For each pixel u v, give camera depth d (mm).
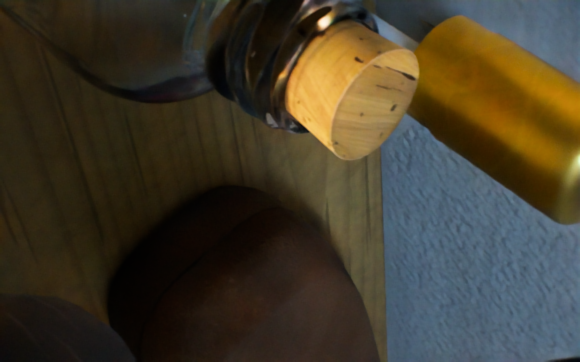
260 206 291
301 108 139
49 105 247
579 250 335
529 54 211
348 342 318
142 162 279
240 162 308
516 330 392
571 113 199
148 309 280
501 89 205
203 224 288
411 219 405
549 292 362
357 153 142
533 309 375
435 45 214
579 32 281
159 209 294
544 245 348
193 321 275
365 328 320
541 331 379
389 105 142
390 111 142
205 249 283
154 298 280
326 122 135
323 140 139
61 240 274
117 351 80
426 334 450
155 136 278
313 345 304
